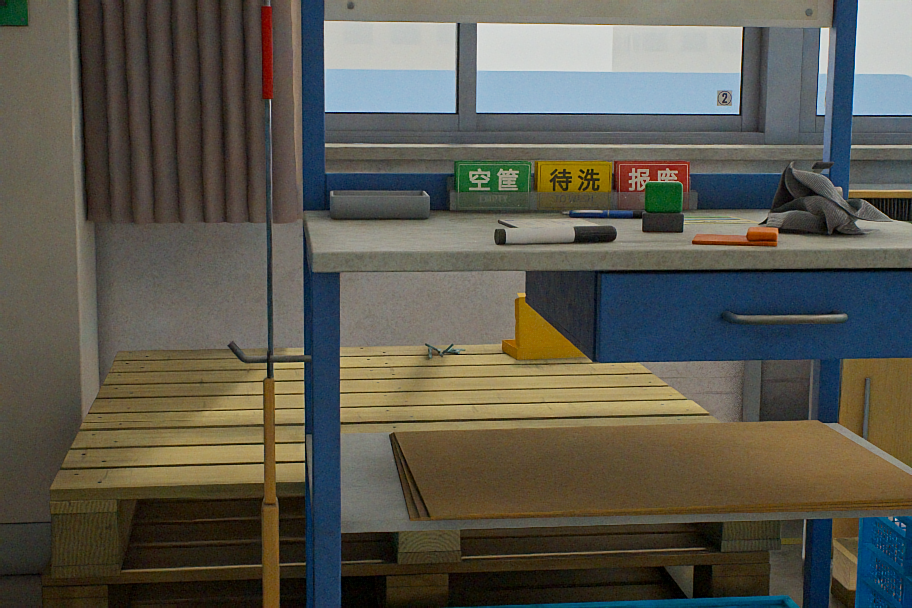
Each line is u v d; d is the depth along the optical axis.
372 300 3.527
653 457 1.824
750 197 2.009
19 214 3.099
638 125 3.708
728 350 1.550
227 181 3.215
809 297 1.552
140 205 3.191
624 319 1.530
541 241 1.556
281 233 3.474
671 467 1.778
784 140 3.715
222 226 3.453
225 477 2.107
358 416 2.498
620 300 1.526
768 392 3.694
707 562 2.191
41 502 3.199
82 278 3.183
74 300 3.141
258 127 3.202
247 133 3.212
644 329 1.534
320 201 1.935
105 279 3.437
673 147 3.521
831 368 2.064
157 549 2.187
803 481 1.721
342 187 1.935
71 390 3.170
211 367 2.916
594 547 2.214
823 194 1.673
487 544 2.224
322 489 1.543
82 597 2.083
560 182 1.925
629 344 1.534
